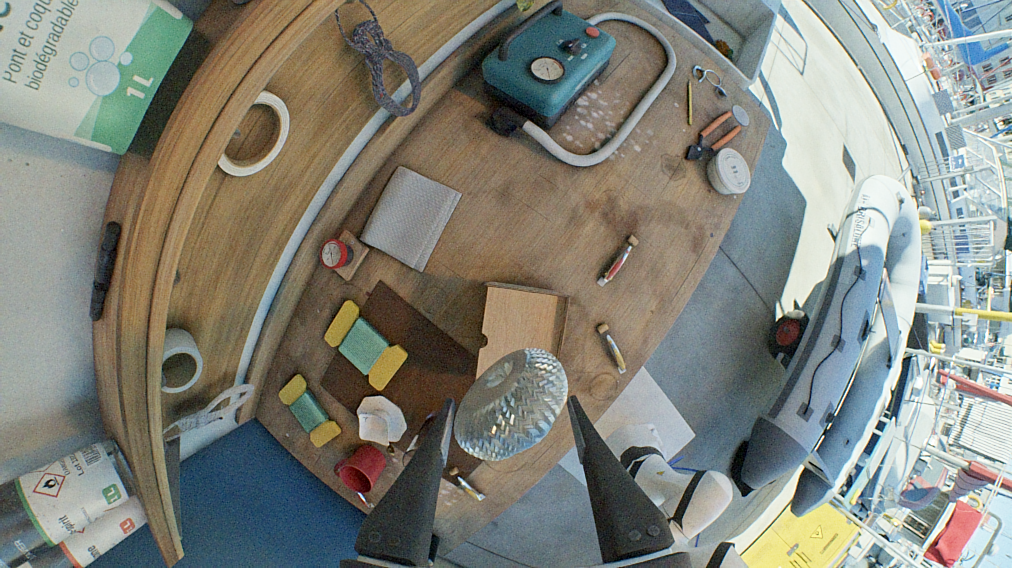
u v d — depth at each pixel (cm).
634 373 59.3
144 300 7.9
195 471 32.7
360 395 59.7
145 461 8.4
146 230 6.8
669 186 57.2
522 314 43.0
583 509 151.3
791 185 139.9
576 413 14.5
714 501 35.7
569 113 56.6
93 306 7.4
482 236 58.1
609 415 73.2
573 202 57.6
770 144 138.6
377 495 61.4
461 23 40.2
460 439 15.0
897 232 72.2
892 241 80.2
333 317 59.1
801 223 141.2
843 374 68.6
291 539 40.5
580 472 74.1
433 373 59.3
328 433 58.5
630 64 55.6
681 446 73.8
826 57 128.1
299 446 61.0
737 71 54.9
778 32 129.9
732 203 57.2
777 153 138.8
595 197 57.5
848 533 65.1
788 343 124.2
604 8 54.5
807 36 127.4
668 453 73.9
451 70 50.7
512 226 57.9
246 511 37.1
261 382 58.1
